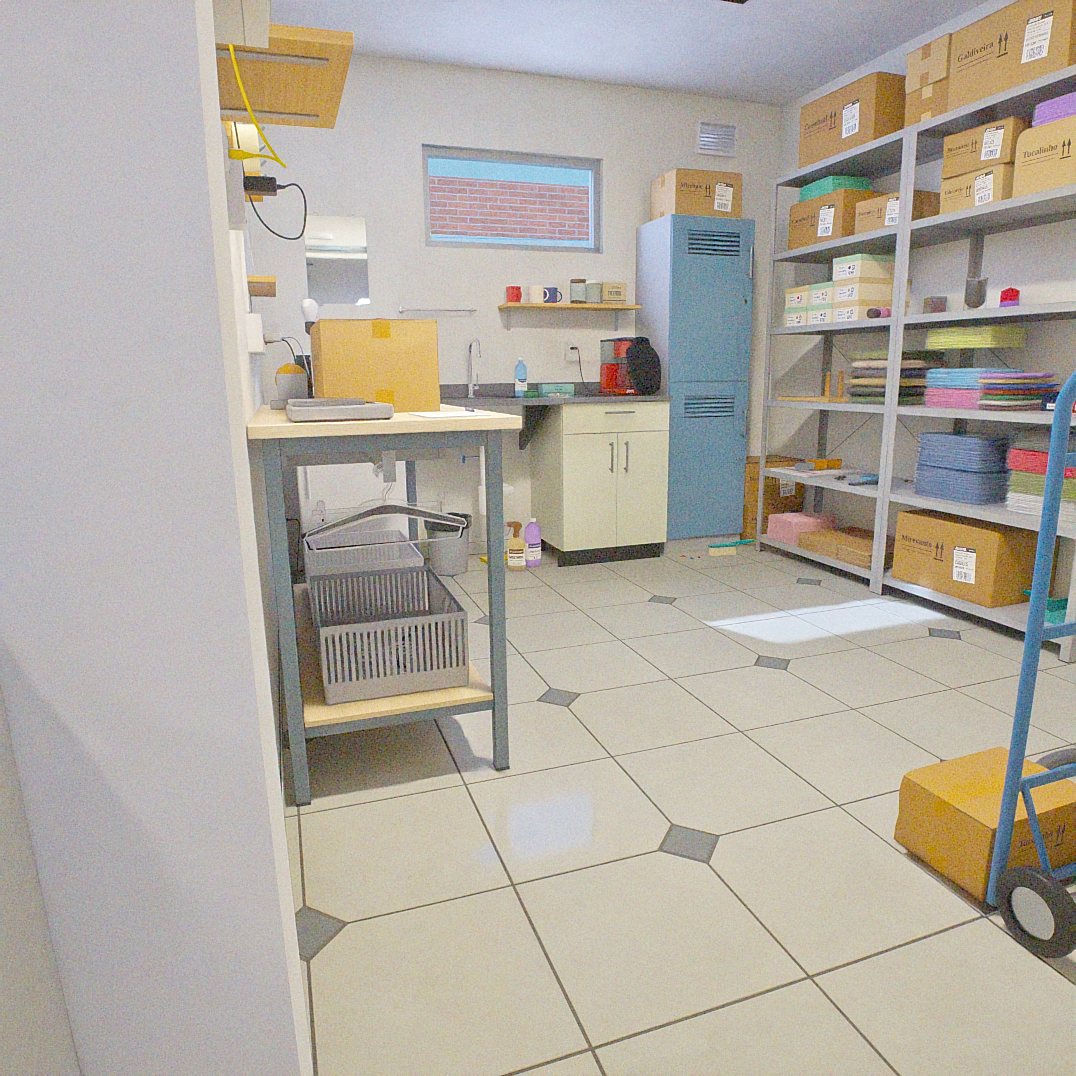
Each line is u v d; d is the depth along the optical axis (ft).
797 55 11.712
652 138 13.352
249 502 1.397
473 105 12.251
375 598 7.499
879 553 10.888
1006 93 8.343
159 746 1.074
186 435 1.005
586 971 4.095
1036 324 9.669
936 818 4.802
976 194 9.227
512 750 6.578
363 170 11.908
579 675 8.204
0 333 0.911
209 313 0.985
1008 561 9.251
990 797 4.736
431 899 4.690
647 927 4.422
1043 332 9.587
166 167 0.934
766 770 6.171
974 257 10.417
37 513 0.964
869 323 10.705
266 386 12.086
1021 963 4.047
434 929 4.429
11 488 0.949
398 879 4.884
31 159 0.885
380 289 12.362
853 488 11.303
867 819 5.455
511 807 5.702
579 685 7.940
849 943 4.250
